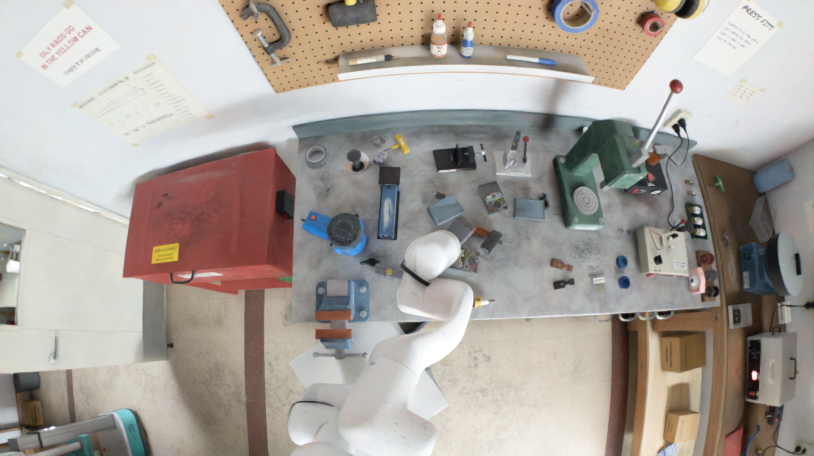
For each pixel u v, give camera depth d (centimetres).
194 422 198.9
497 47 57.2
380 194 96.8
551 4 40.7
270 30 54.8
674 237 69.3
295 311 97.9
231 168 104.8
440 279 53.8
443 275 90.7
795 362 37.6
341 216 85.0
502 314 86.4
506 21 49.0
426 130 96.3
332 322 89.0
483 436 164.4
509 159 84.6
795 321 49.0
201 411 198.6
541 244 85.9
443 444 168.2
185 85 70.8
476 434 165.3
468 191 91.8
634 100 63.7
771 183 53.6
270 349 193.3
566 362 159.4
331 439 52.5
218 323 202.2
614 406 149.1
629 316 153.0
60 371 237.4
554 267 83.8
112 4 36.3
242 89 77.3
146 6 40.6
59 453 125.9
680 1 20.8
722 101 44.2
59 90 54.7
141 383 211.5
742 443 57.1
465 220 62.3
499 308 86.7
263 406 190.4
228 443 192.5
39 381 244.5
